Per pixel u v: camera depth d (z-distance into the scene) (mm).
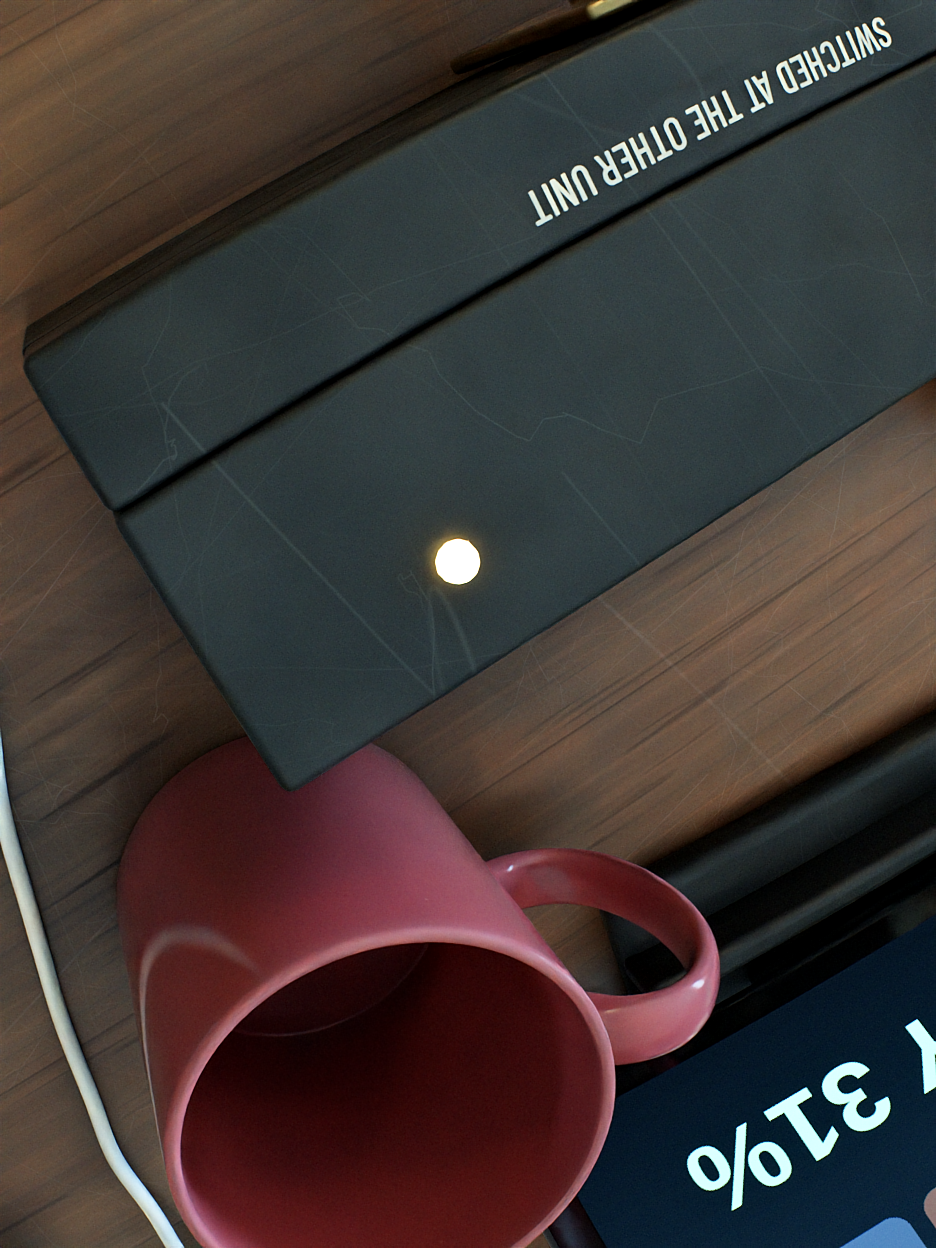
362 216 183
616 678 321
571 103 187
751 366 208
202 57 253
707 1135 301
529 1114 256
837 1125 296
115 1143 310
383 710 204
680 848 340
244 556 191
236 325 182
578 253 194
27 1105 303
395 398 192
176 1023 217
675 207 197
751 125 197
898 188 207
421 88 269
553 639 313
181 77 253
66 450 267
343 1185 262
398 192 183
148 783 292
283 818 252
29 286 256
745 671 332
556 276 194
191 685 289
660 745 330
